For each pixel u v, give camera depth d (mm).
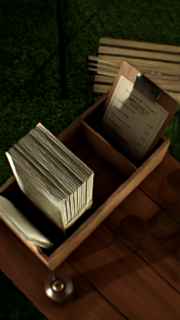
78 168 771
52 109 2053
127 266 1002
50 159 775
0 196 884
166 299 971
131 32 2269
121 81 971
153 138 991
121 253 1015
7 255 1004
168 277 993
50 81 2109
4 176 1906
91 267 999
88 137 1062
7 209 797
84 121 1046
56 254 891
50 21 2286
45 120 2028
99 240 1027
